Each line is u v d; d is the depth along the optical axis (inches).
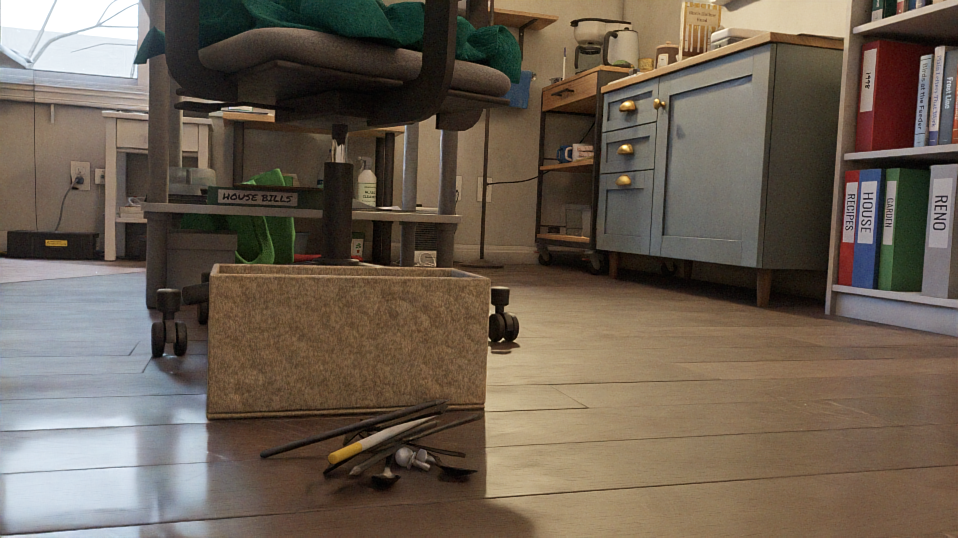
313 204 66.43
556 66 147.96
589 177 151.64
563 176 149.99
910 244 74.14
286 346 31.95
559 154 149.42
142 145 114.98
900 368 50.07
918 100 72.73
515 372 43.44
